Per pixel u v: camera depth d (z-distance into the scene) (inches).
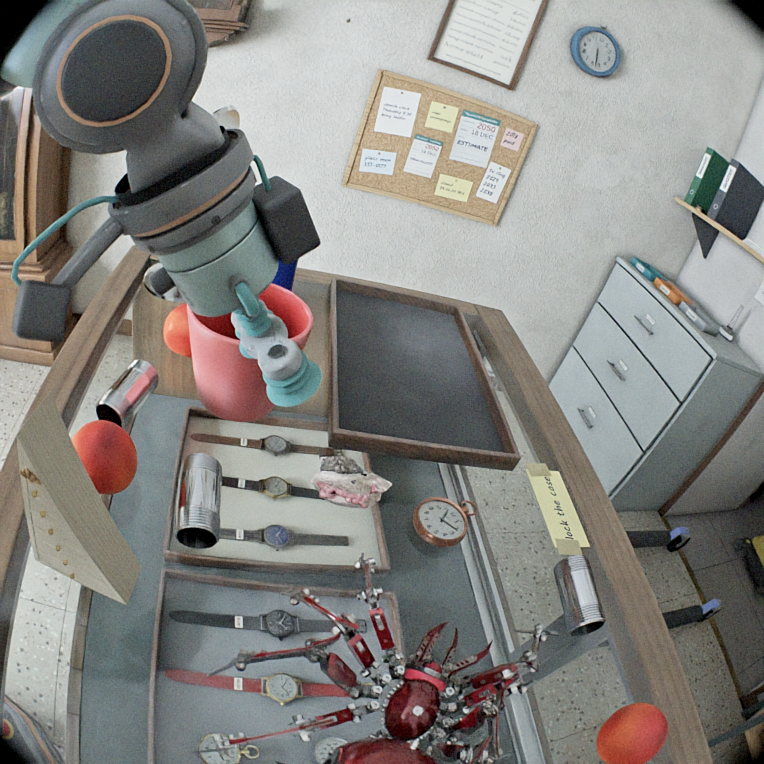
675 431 62.44
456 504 15.63
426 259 72.19
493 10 46.55
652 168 64.60
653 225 72.09
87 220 57.28
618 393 72.58
